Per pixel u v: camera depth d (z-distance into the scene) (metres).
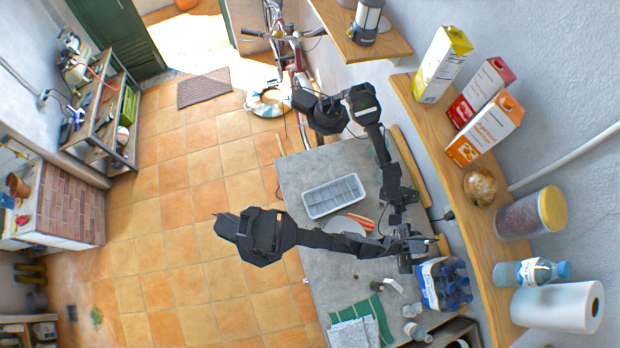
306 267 0.883
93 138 1.371
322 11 0.876
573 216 0.322
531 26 0.328
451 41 0.421
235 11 1.969
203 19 2.868
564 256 0.345
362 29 0.730
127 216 1.816
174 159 2.035
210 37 2.689
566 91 0.297
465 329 0.686
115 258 1.660
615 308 0.166
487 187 0.464
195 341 1.448
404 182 1.017
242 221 0.529
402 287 0.845
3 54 0.660
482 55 0.509
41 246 1.469
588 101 0.248
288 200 0.986
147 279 1.616
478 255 0.461
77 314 1.398
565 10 0.228
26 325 0.912
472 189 0.488
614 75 0.173
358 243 0.583
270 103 2.262
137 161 2.026
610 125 0.207
